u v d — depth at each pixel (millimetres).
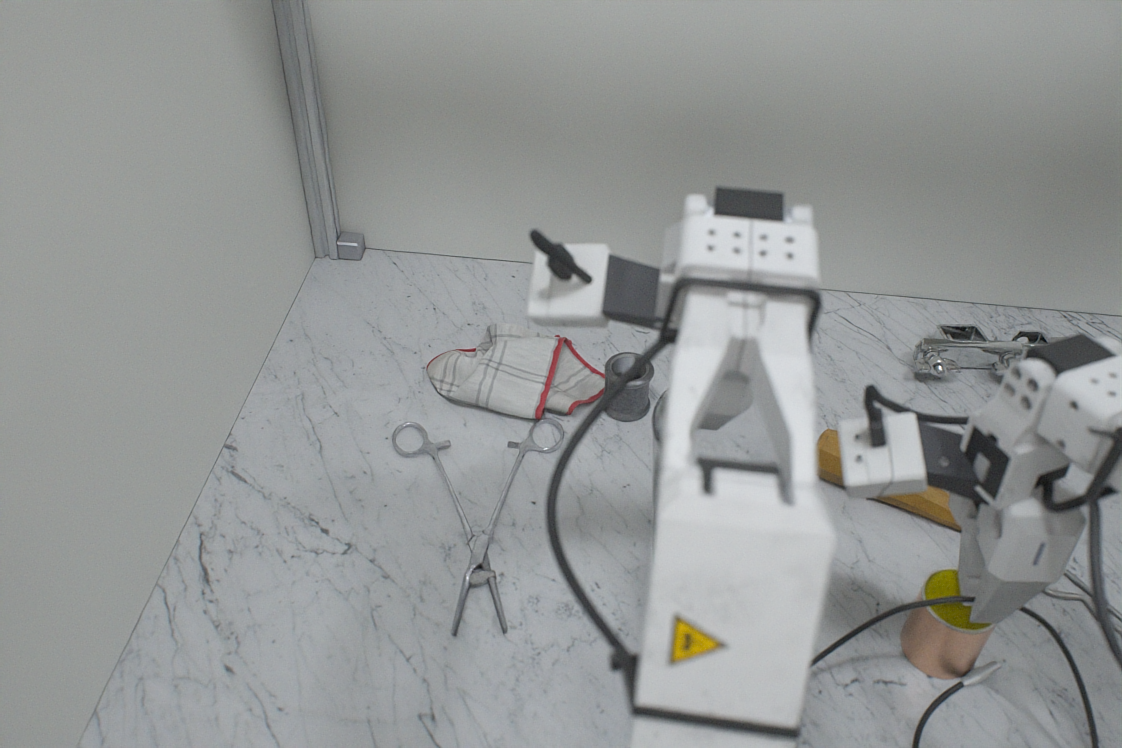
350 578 641
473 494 693
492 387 739
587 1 722
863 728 575
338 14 750
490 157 817
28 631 498
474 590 637
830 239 832
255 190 733
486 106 787
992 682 598
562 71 760
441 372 764
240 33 680
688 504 307
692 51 738
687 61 743
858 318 840
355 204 864
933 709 580
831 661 606
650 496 696
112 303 548
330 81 788
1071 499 435
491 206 849
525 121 792
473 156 819
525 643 610
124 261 556
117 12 525
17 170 454
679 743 336
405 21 748
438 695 584
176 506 652
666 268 441
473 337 812
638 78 757
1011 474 457
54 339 496
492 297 849
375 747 560
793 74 741
